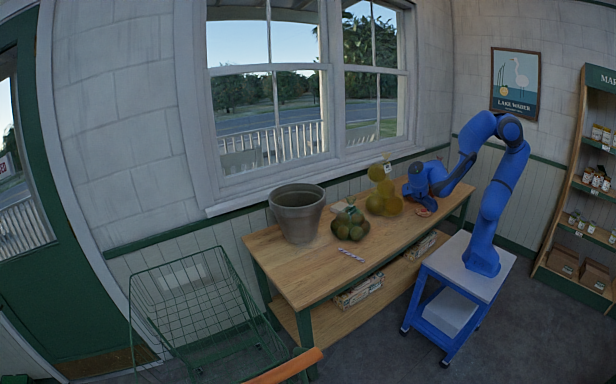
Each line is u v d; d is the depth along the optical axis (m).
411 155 1.859
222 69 0.939
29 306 0.454
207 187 1.004
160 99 0.773
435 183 0.938
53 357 0.519
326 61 1.281
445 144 2.199
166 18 0.659
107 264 0.776
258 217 1.214
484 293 0.807
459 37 1.798
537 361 0.820
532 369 0.788
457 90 2.040
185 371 1.026
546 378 0.676
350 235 1.056
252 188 1.179
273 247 1.039
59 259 0.599
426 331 1.123
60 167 0.551
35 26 0.274
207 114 0.970
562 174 1.347
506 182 0.772
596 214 1.085
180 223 0.977
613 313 0.709
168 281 0.870
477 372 0.935
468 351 1.092
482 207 0.827
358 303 1.256
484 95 1.820
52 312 0.565
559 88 1.184
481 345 1.102
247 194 1.150
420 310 1.260
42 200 0.516
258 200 1.130
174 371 1.005
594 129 0.884
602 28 0.605
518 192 1.763
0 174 0.329
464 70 1.899
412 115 1.797
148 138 0.791
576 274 1.181
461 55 1.862
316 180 1.304
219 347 1.242
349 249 1.011
